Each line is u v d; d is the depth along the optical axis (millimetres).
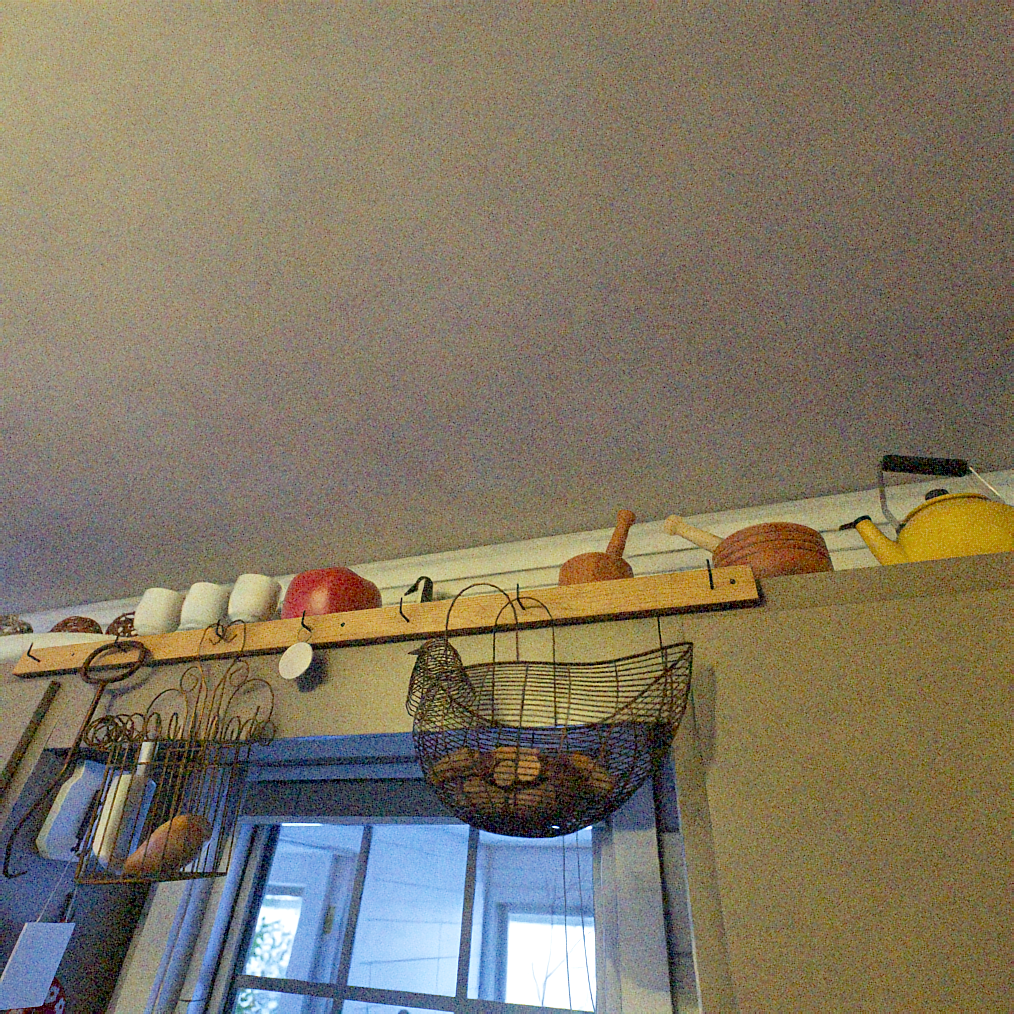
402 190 621
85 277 728
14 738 911
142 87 554
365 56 525
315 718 768
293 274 710
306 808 1026
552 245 662
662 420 881
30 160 615
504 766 498
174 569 1358
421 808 958
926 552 679
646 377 814
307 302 741
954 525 668
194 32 517
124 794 739
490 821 514
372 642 807
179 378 860
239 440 969
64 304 763
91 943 924
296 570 1332
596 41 508
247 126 577
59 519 1202
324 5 497
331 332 778
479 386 843
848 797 512
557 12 493
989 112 536
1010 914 437
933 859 469
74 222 669
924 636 566
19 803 862
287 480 1053
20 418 951
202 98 559
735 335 749
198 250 690
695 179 597
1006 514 657
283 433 949
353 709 756
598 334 759
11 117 581
